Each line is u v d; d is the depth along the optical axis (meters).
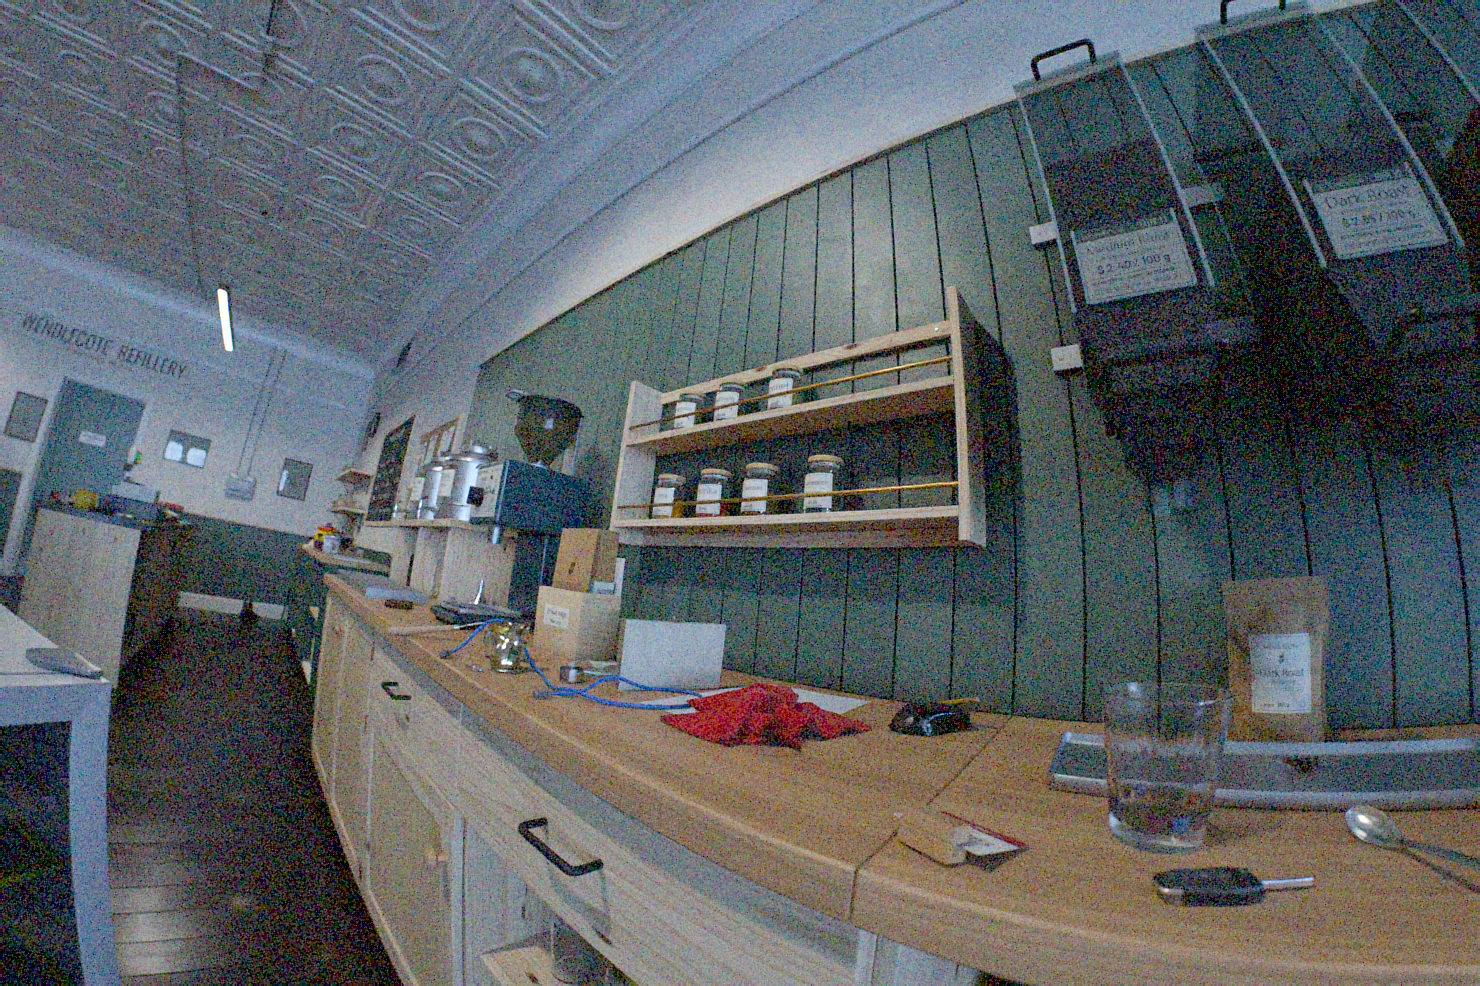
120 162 1.928
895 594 0.795
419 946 0.645
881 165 1.049
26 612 1.217
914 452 0.838
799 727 0.514
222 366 4.082
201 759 1.316
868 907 0.233
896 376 0.897
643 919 0.359
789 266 1.149
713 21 1.692
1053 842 0.261
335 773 1.229
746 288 1.225
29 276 2.408
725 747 0.470
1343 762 0.281
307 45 1.600
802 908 0.282
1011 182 0.833
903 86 1.119
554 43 1.804
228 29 1.395
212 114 1.817
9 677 0.213
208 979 0.509
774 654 0.907
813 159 1.257
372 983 0.699
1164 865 0.210
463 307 3.211
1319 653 0.372
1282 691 0.378
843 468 0.920
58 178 1.863
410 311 4.138
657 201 1.743
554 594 0.952
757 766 0.421
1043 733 0.531
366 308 4.122
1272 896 0.153
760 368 1.102
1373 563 0.388
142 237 2.707
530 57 1.863
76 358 2.849
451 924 0.567
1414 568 0.353
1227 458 0.533
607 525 1.336
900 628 0.773
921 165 0.977
